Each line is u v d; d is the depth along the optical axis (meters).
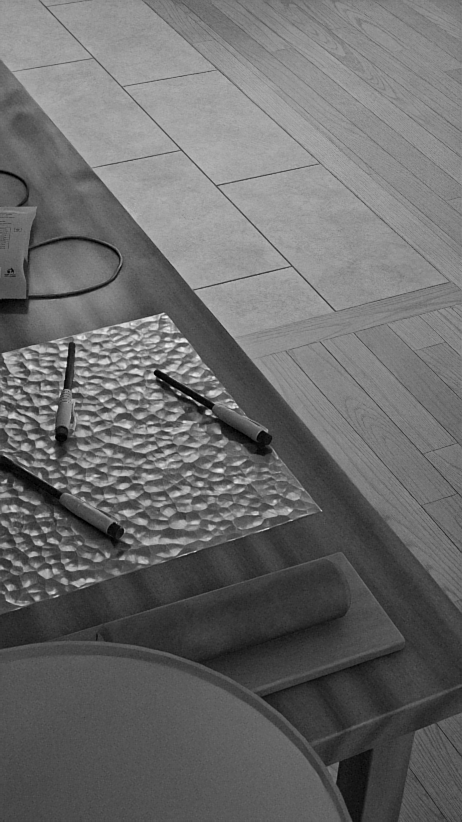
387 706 1.055
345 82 3.908
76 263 1.527
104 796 0.633
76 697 0.570
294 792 0.546
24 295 1.455
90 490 1.233
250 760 0.562
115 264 1.529
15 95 1.846
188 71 3.923
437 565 2.396
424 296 3.061
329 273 3.119
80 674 0.558
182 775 0.604
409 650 1.100
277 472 1.263
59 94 3.773
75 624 1.107
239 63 3.978
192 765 0.594
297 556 1.179
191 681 0.545
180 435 1.299
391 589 1.153
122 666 0.552
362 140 3.634
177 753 0.592
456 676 1.081
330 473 1.266
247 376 1.377
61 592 1.134
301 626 1.075
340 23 4.235
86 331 1.426
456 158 3.577
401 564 1.177
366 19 4.268
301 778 0.532
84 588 1.139
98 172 3.441
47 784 0.621
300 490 1.245
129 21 4.181
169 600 1.132
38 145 1.739
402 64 4.019
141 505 1.221
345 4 4.355
